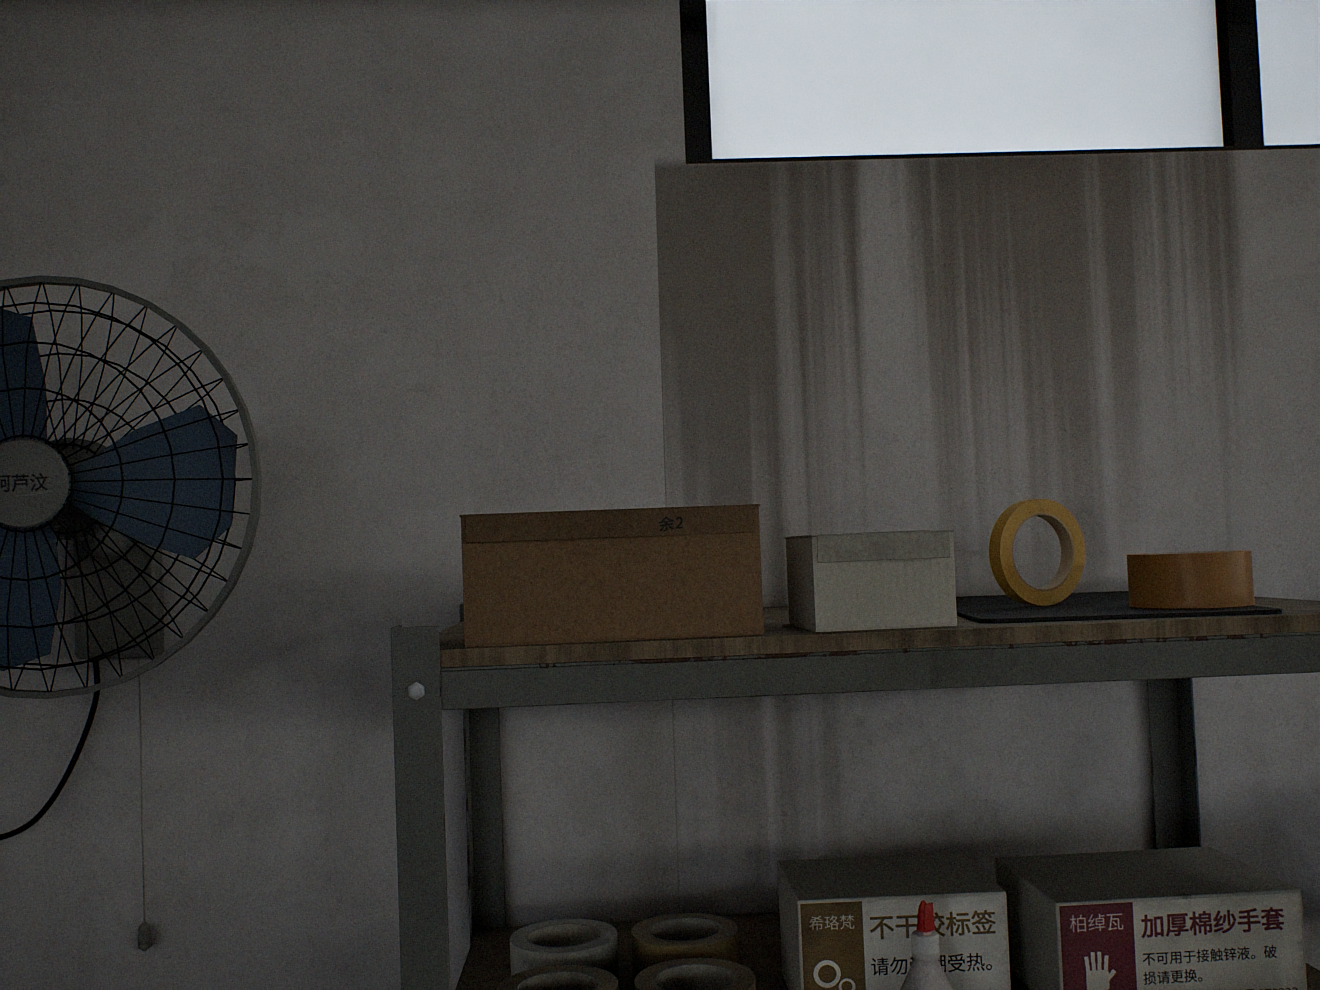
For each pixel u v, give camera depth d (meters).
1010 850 1.516
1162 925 1.130
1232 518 1.544
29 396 1.285
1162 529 1.540
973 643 1.012
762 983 1.249
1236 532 1.544
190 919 1.473
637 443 1.518
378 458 1.504
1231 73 1.692
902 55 1.703
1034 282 1.546
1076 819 1.521
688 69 1.662
